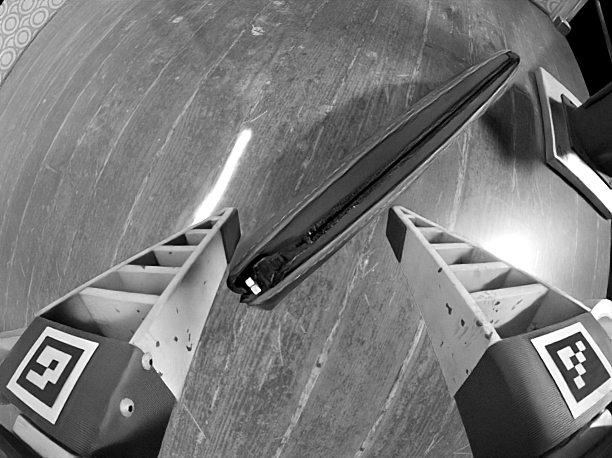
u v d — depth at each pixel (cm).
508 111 17.0
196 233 7.7
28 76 18.6
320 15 18.3
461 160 16.0
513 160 16.2
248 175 15.6
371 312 14.4
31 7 15.4
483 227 15.3
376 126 16.3
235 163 15.8
